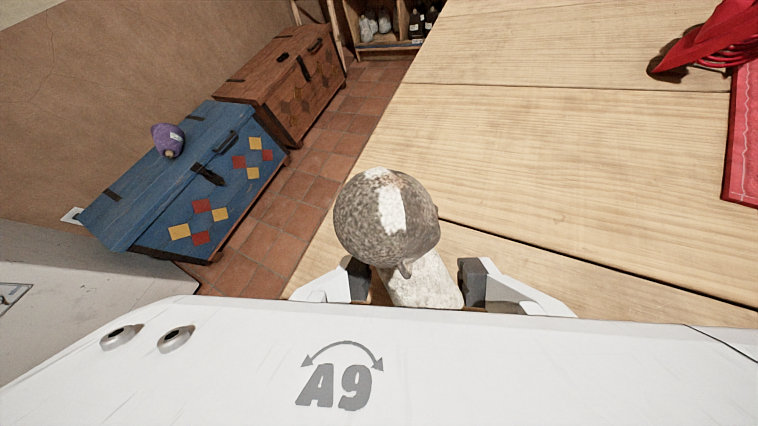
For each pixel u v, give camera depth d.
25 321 0.654
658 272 0.134
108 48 1.001
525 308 0.063
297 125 1.460
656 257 0.138
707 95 0.186
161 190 0.913
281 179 1.445
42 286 0.665
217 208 1.118
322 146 1.521
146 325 0.059
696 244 0.136
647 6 0.264
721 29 0.168
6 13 0.778
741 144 0.156
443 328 0.050
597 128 0.195
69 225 1.034
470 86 0.267
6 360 0.641
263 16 1.594
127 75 1.075
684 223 0.143
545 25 0.295
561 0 0.317
